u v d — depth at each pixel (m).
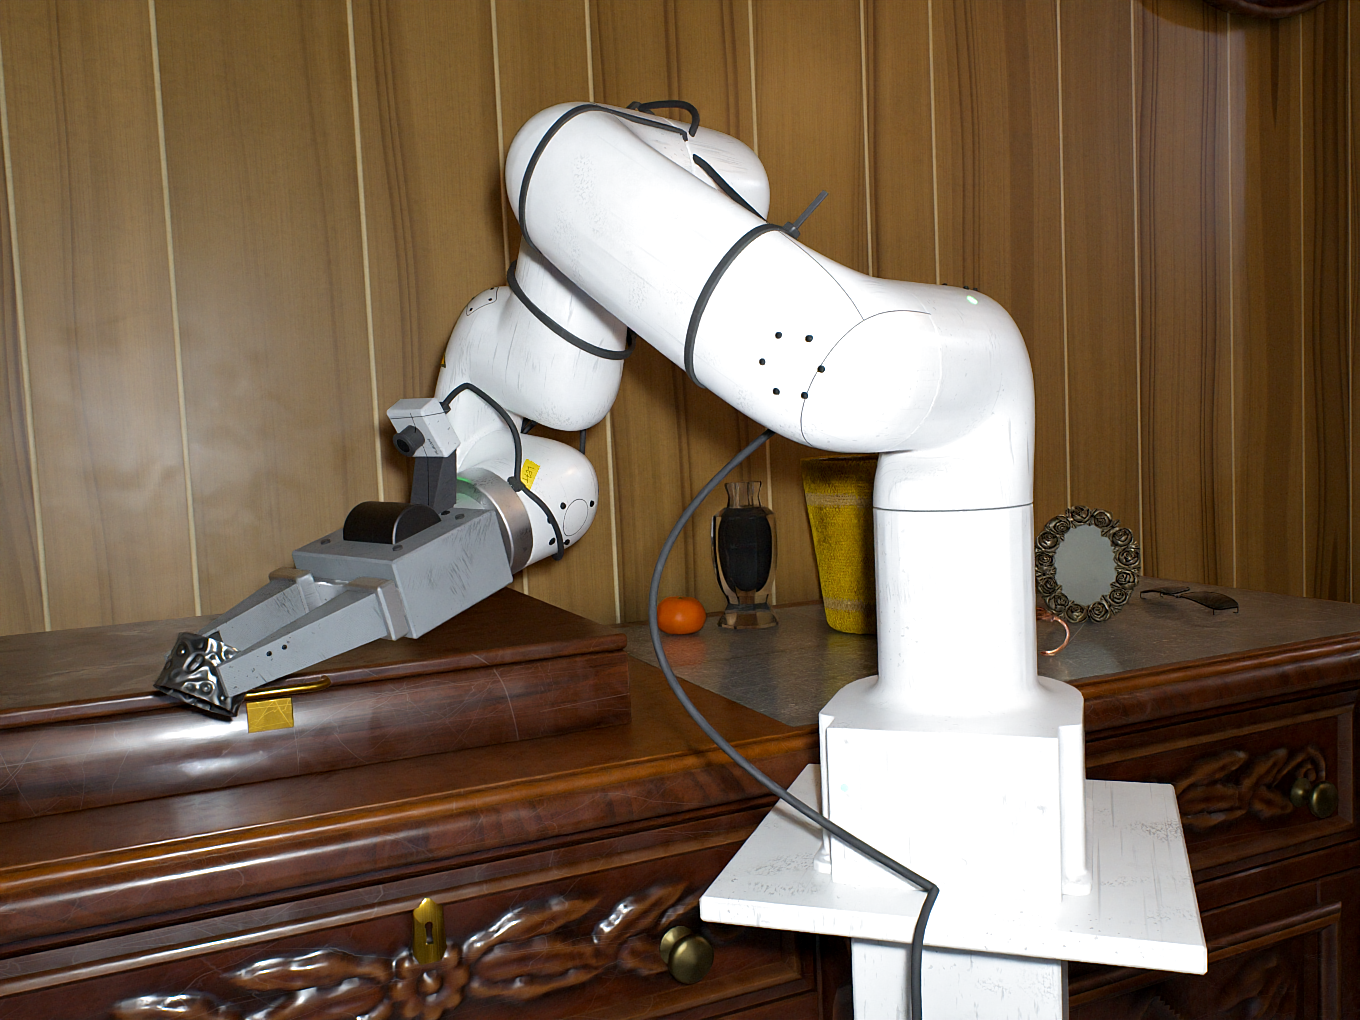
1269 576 1.735
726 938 0.839
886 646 0.589
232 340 1.129
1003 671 0.565
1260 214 1.691
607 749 0.788
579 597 1.288
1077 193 1.550
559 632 0.864
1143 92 1.589
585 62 1.262
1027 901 0.522
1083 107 1.547
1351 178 1.766
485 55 1.217
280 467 1.153
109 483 1.091
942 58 1.451
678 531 0.576
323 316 1.163
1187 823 1.022
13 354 1.054
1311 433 1.757
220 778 0.739
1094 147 1.558
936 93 1.450
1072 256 1.552
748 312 0.502
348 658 0.799
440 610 0.689
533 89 1.239
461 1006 0.764
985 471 0.558
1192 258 1.640
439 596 0.688
